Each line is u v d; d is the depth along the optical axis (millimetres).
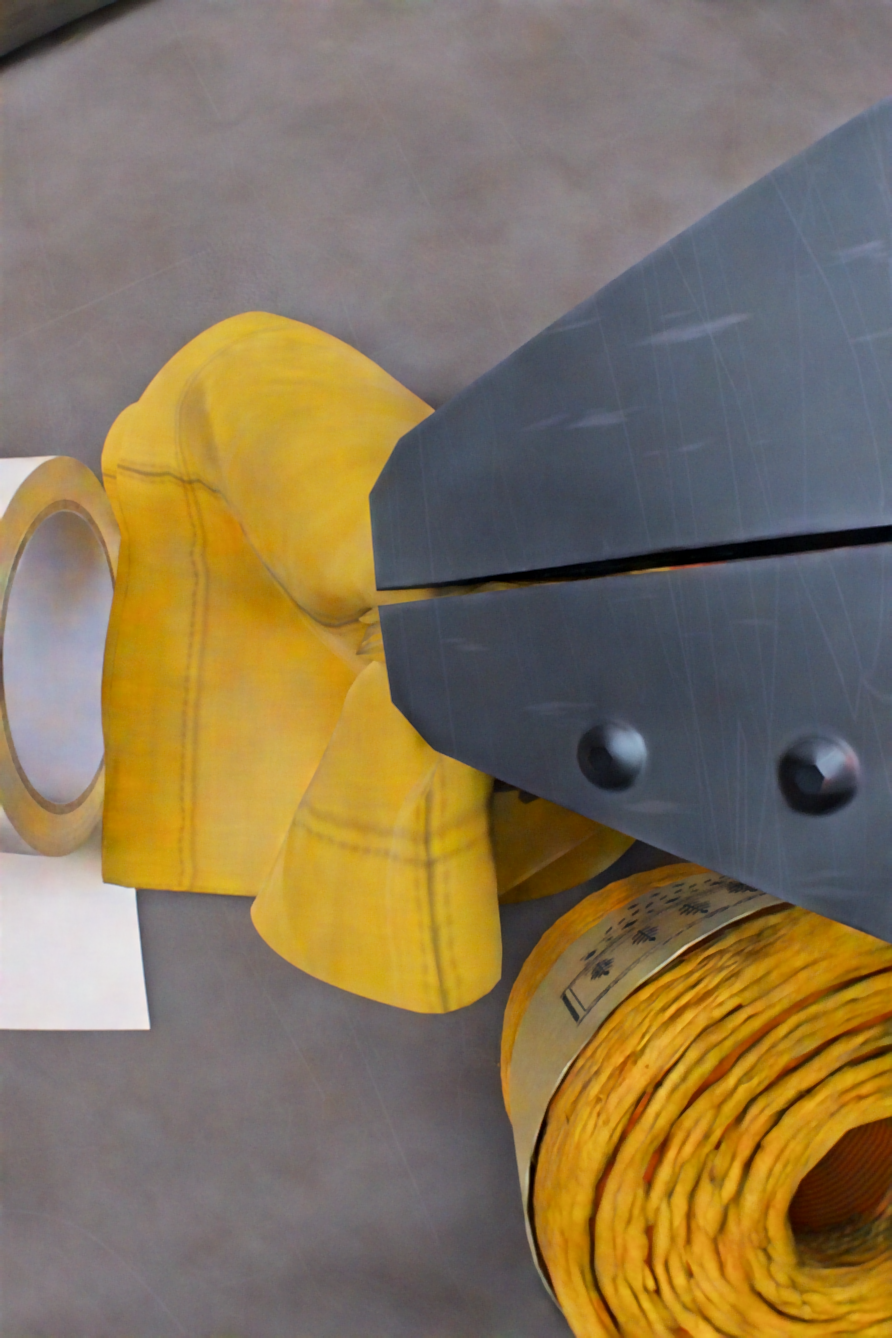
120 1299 218
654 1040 114
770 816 72
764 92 281
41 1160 226
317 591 149
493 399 86
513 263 268
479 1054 232
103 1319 217
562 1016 153
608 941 171
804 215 65
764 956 115
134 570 236
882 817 66
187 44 287
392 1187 226
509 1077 190
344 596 141
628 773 79
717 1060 112
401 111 279
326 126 278
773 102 280
